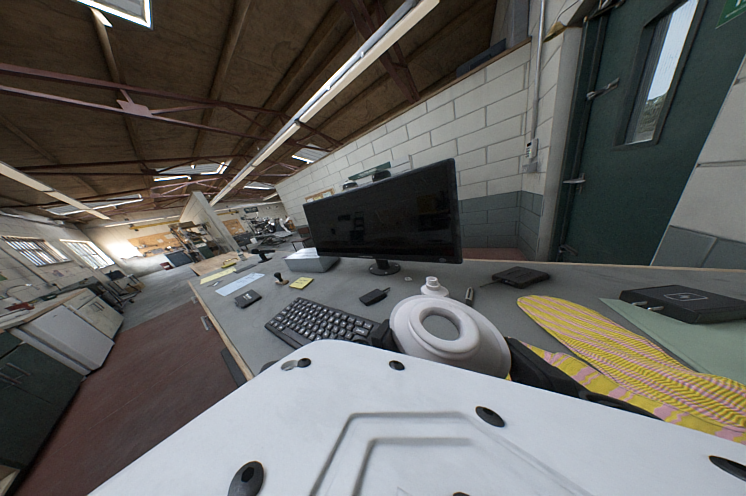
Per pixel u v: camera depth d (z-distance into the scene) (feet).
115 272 14.149
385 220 1.308
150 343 5.445
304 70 7.937
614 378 0.578
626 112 2.261
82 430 3.090
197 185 20.126
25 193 9.694
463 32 7.202
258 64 6.791
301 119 6.220
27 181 5.958
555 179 3.530
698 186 1.279
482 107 4.711
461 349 0.165
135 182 13.373
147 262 21.726
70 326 4.838
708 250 1.259
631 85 2.153
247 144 13.691
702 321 0.670
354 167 8.006
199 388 3.377
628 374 0.574
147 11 4.172
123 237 20.319
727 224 1.151
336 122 12.372
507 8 5.184
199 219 12.116
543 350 0.716
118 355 5.203
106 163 8.879
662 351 0.615
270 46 6.210
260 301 1.816
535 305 0.942
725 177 1.145
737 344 0.594
